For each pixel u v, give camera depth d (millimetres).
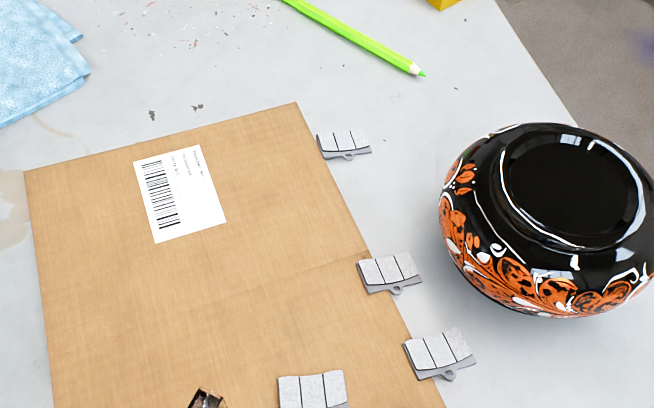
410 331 375
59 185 430
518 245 330
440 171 445
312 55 514
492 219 338
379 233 414
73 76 481
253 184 432
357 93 489
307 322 372
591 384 359
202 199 424
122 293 383
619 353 370
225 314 375
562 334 375
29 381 358
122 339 366
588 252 325
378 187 436
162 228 410
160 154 446
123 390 350
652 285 395
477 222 342
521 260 329
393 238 412
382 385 351
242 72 501
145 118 472
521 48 518
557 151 356
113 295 382
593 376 362
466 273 359
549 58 1796
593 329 378
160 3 548
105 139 459
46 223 412
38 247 402
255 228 411
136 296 382
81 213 417
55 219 414
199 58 510
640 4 1922
